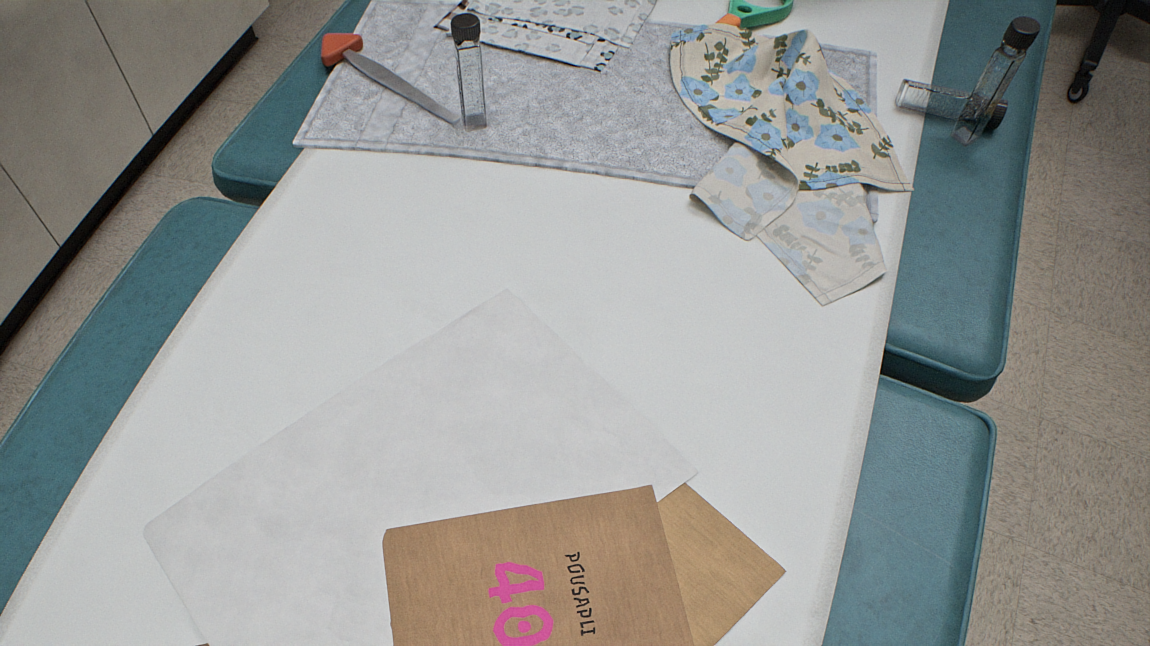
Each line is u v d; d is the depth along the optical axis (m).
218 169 0.602
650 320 0.514
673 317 0.515
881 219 0.543
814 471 0.471
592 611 0.443
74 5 1.276
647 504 0.463
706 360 0.502
